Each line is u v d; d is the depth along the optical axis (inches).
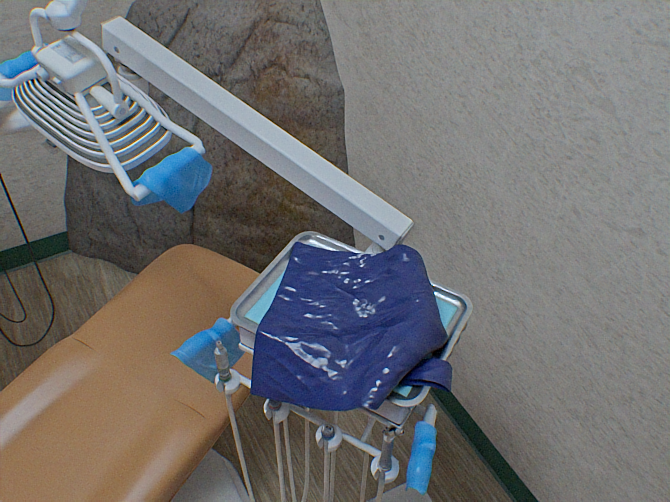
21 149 85.99
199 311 63.94
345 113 78.94
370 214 44.31
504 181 56.20
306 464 56.89
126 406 57.62
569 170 48.92
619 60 41.78
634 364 49.94
